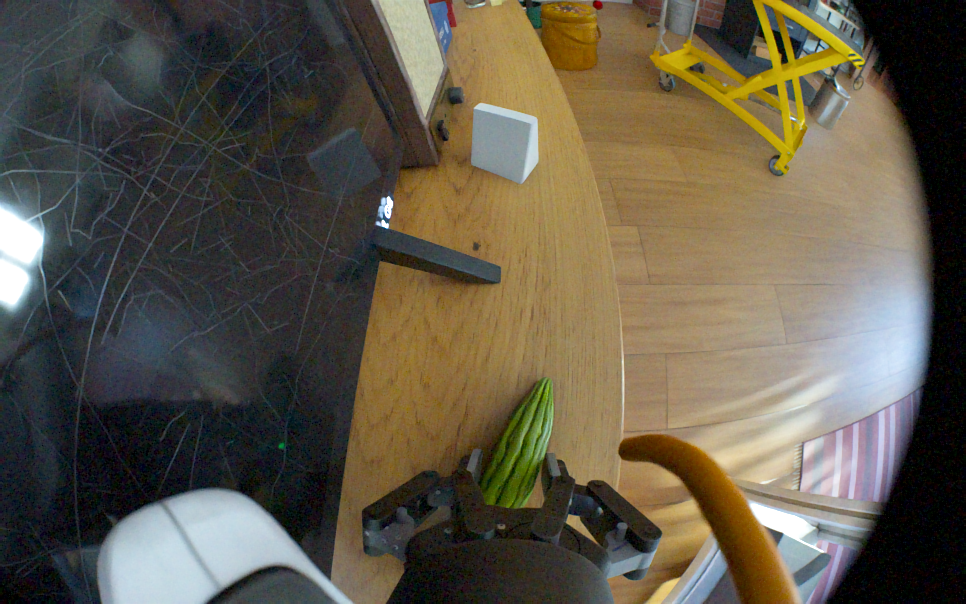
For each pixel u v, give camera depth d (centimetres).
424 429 21.6
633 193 74.9
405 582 5.8
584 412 18.2
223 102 8.4
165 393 6.8
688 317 56.4
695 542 32.4
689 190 67.9
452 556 6.1
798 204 46.7
